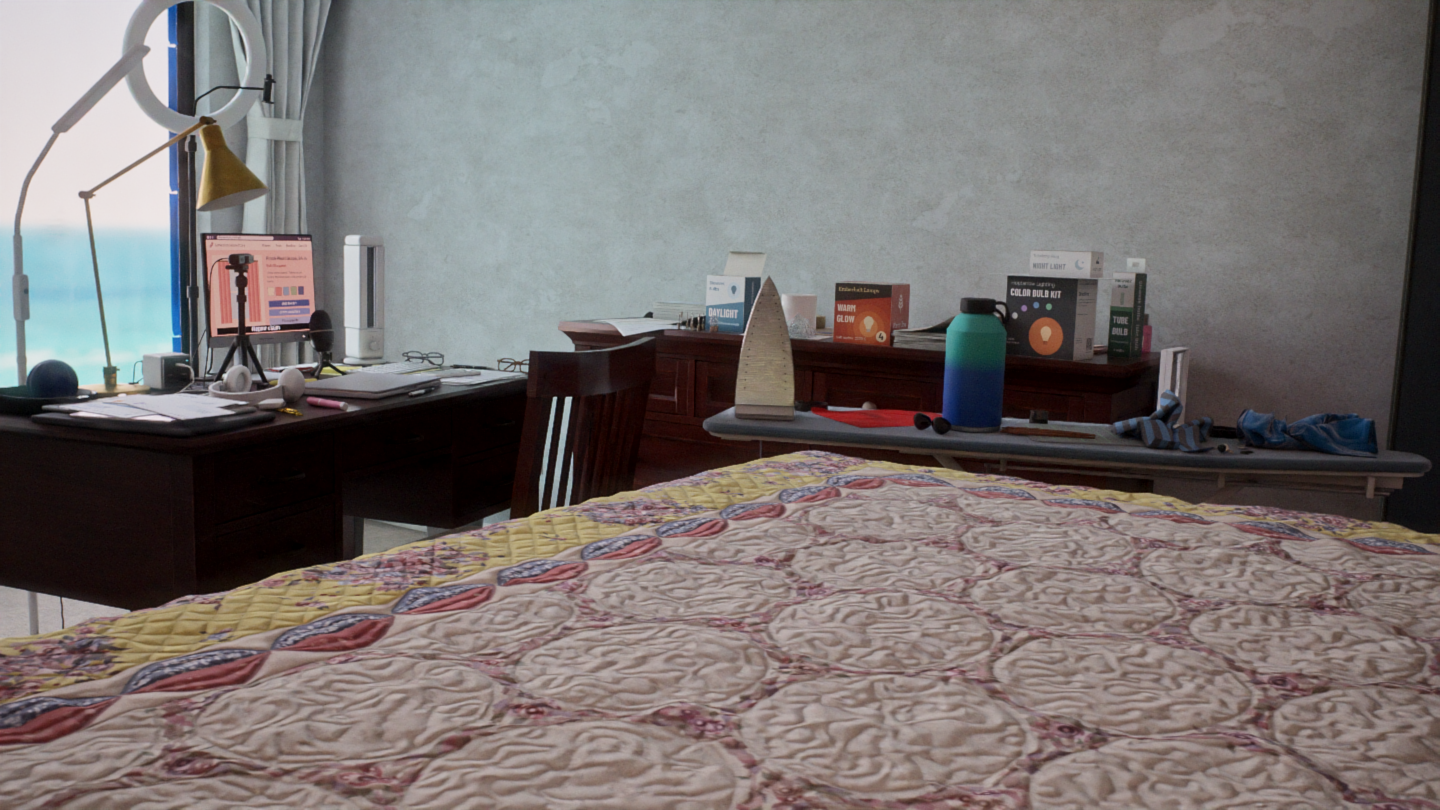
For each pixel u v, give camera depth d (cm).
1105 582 120.1
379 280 352.2
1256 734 83.0
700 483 165.5
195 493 223.2
